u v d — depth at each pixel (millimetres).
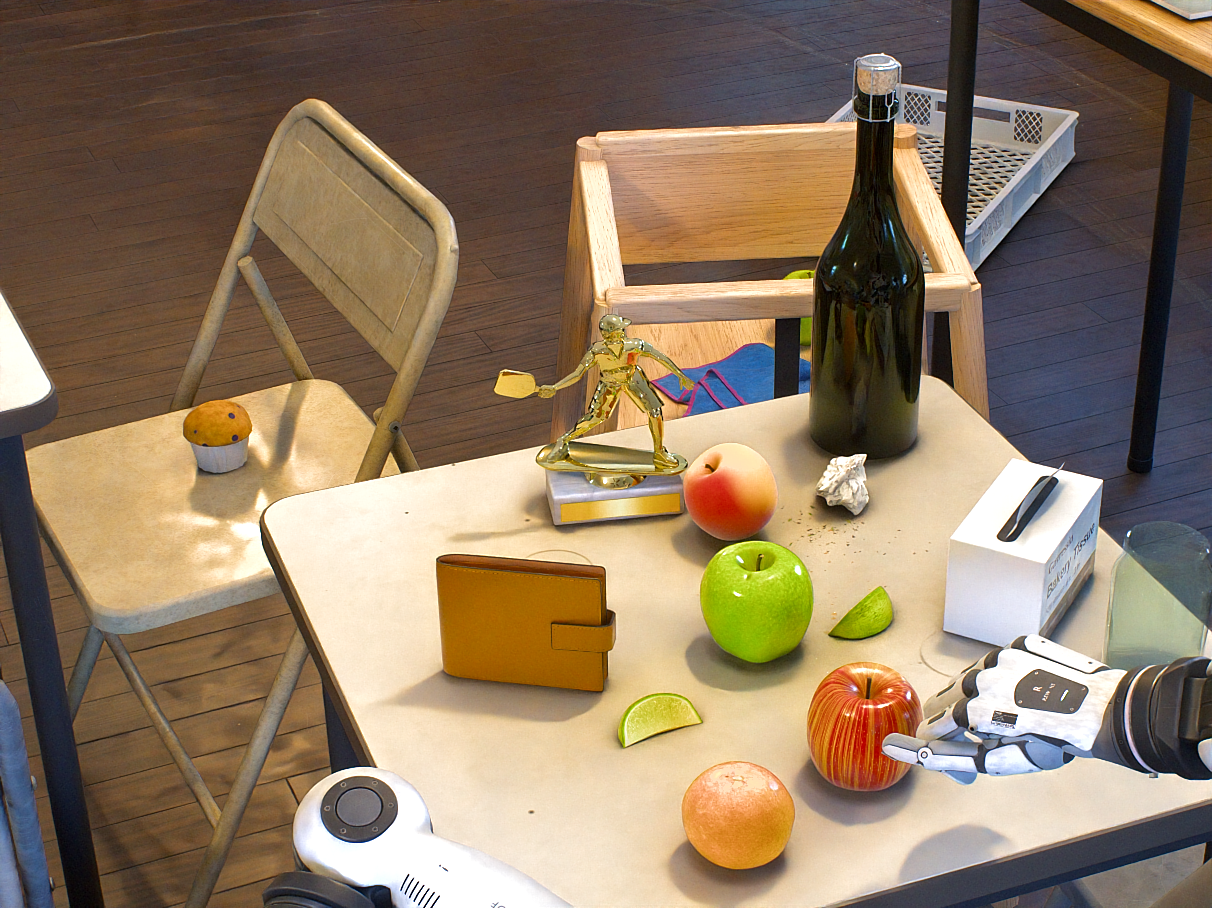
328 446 2450
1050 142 4042
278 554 1704
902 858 1384
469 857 1057
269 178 2479
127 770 2658
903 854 1388
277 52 4802
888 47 4751
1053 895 2105
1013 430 3320
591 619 1512
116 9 5076
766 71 4640
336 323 3672
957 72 2767
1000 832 1404
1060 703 1297
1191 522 3088
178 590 2208
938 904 1378
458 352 3573
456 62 4724
